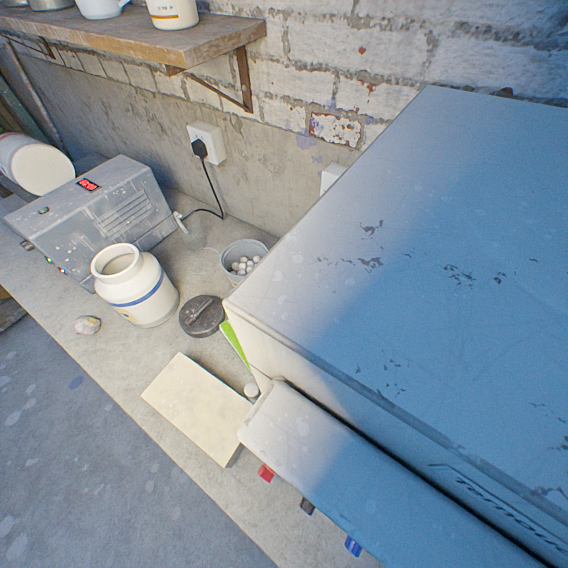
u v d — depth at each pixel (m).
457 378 0.131
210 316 0.694
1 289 1.633
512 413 0.121
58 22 0.517
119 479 1.221
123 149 1.114
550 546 0.124
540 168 0.228
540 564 0.135
